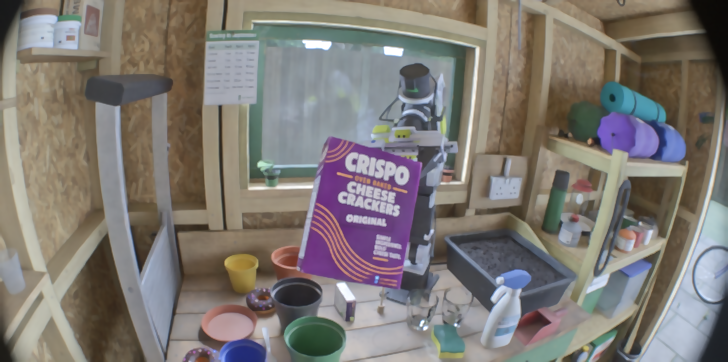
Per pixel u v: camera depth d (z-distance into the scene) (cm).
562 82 129.6
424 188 87.8
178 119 93.1
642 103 104.4
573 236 113.5
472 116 113.5
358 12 91.0
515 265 102.2
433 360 74.5
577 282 101.7
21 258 41.0
